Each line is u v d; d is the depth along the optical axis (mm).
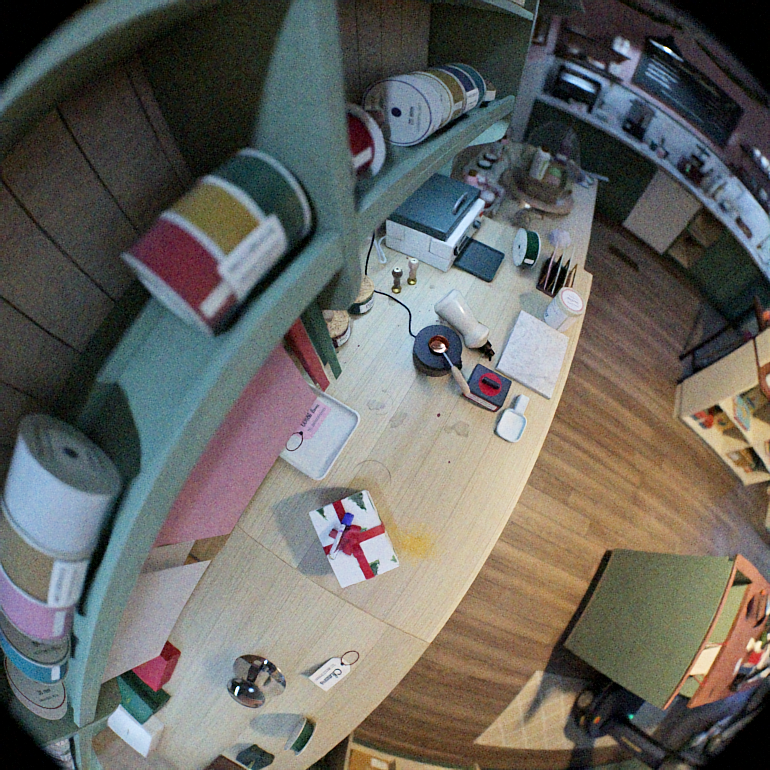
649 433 1518
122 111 126
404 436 640
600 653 806
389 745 950
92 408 213
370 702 444
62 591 112
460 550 562
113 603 163
